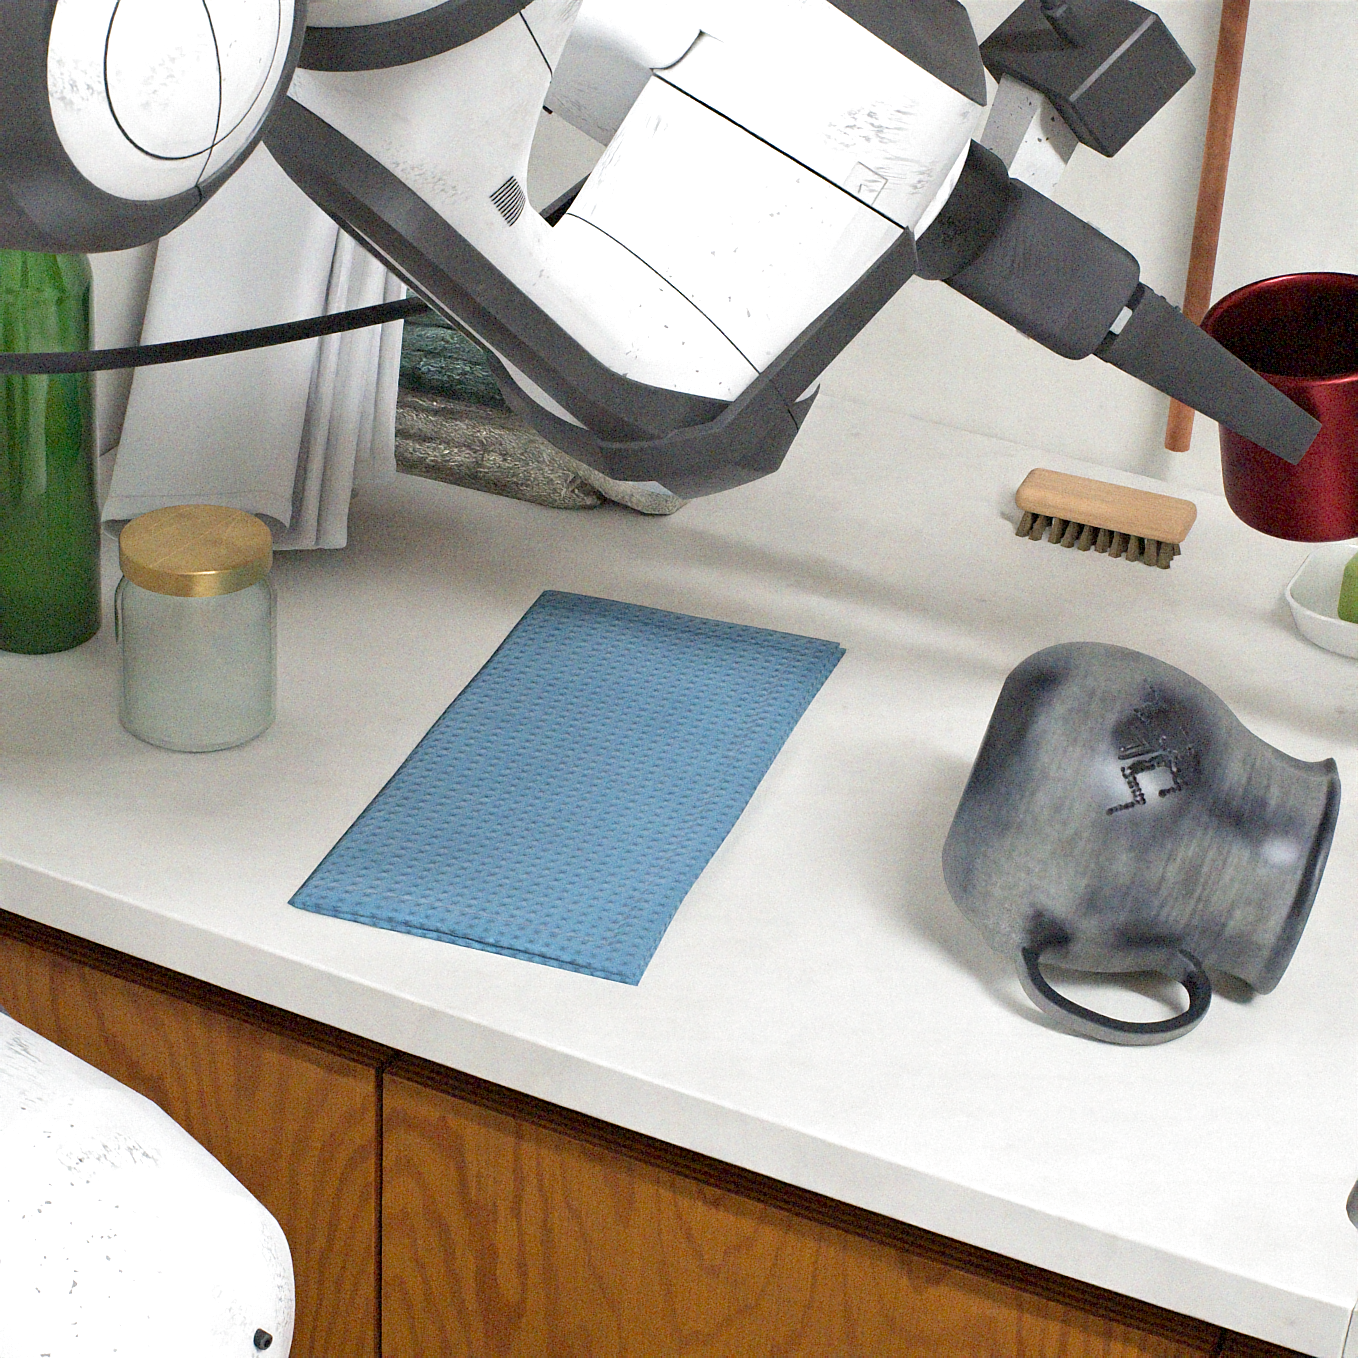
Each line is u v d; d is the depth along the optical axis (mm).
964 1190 1177
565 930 1297
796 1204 1252
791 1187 1261
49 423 1616
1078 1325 1207
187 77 617
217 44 619
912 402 1766
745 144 959
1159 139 1636
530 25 807
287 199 1600
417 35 782
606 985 1273
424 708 1455
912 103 961
